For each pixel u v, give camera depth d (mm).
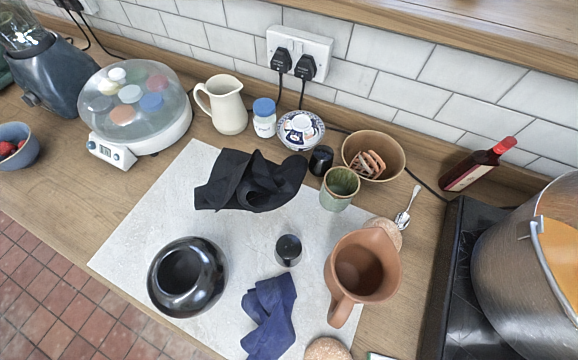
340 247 361
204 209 510
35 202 531
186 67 726
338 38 467
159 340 1144
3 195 540
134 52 783
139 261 466
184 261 453
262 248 479
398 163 512
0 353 1101
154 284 350
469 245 417
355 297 315
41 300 1225
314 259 468
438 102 480
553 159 464
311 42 464
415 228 500
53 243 484
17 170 575
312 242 485
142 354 1114
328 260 398
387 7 363
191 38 642
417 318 418
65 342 1132
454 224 449
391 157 539
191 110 640
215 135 627
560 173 480
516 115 431
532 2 377
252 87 667
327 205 487
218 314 421
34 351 1110
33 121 658
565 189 344
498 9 363
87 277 1286
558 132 420
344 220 508
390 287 327
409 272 457
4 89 730
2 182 558
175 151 602
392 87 500
